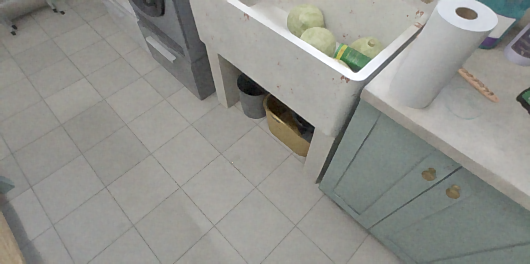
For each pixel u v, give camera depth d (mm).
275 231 1358
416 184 817
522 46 721
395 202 960
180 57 1545
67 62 1974
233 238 1337
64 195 1440
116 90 1835
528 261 688
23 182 1477
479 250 807
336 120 927
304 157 1580
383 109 699
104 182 1482
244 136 1651
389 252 1310
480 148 611
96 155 1570
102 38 2119
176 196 1447
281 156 1582
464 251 861
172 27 1357
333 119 930
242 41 1035
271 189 1475
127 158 1562
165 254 1293
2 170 1513
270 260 1286
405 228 1034
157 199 1436
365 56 985
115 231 1346
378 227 1176
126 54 2024
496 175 578
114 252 1294
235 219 1387
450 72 561
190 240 1329
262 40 933
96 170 1520
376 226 1184
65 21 2229
